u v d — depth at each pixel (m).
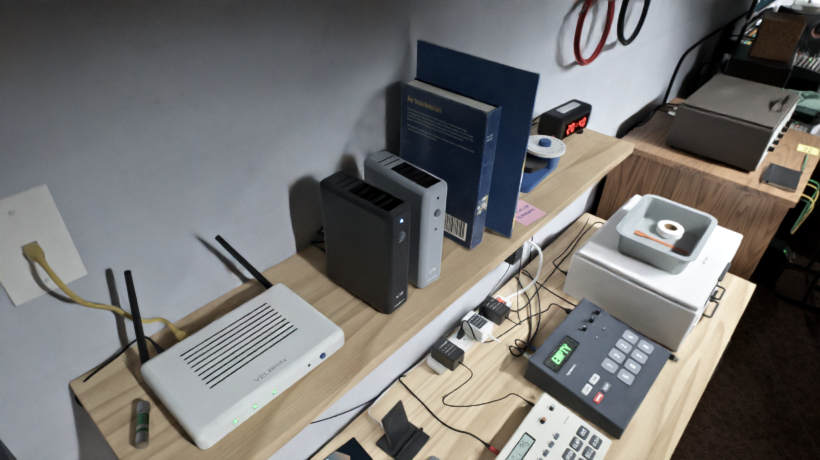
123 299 0.602
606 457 1.101
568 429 1.108
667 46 1.827
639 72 1.710
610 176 1.824
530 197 0.942
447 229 0.825
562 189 0.968
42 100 0.457
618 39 1.355
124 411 0.562
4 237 0.475
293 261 0.777
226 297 0.710
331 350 0.617
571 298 1.500
